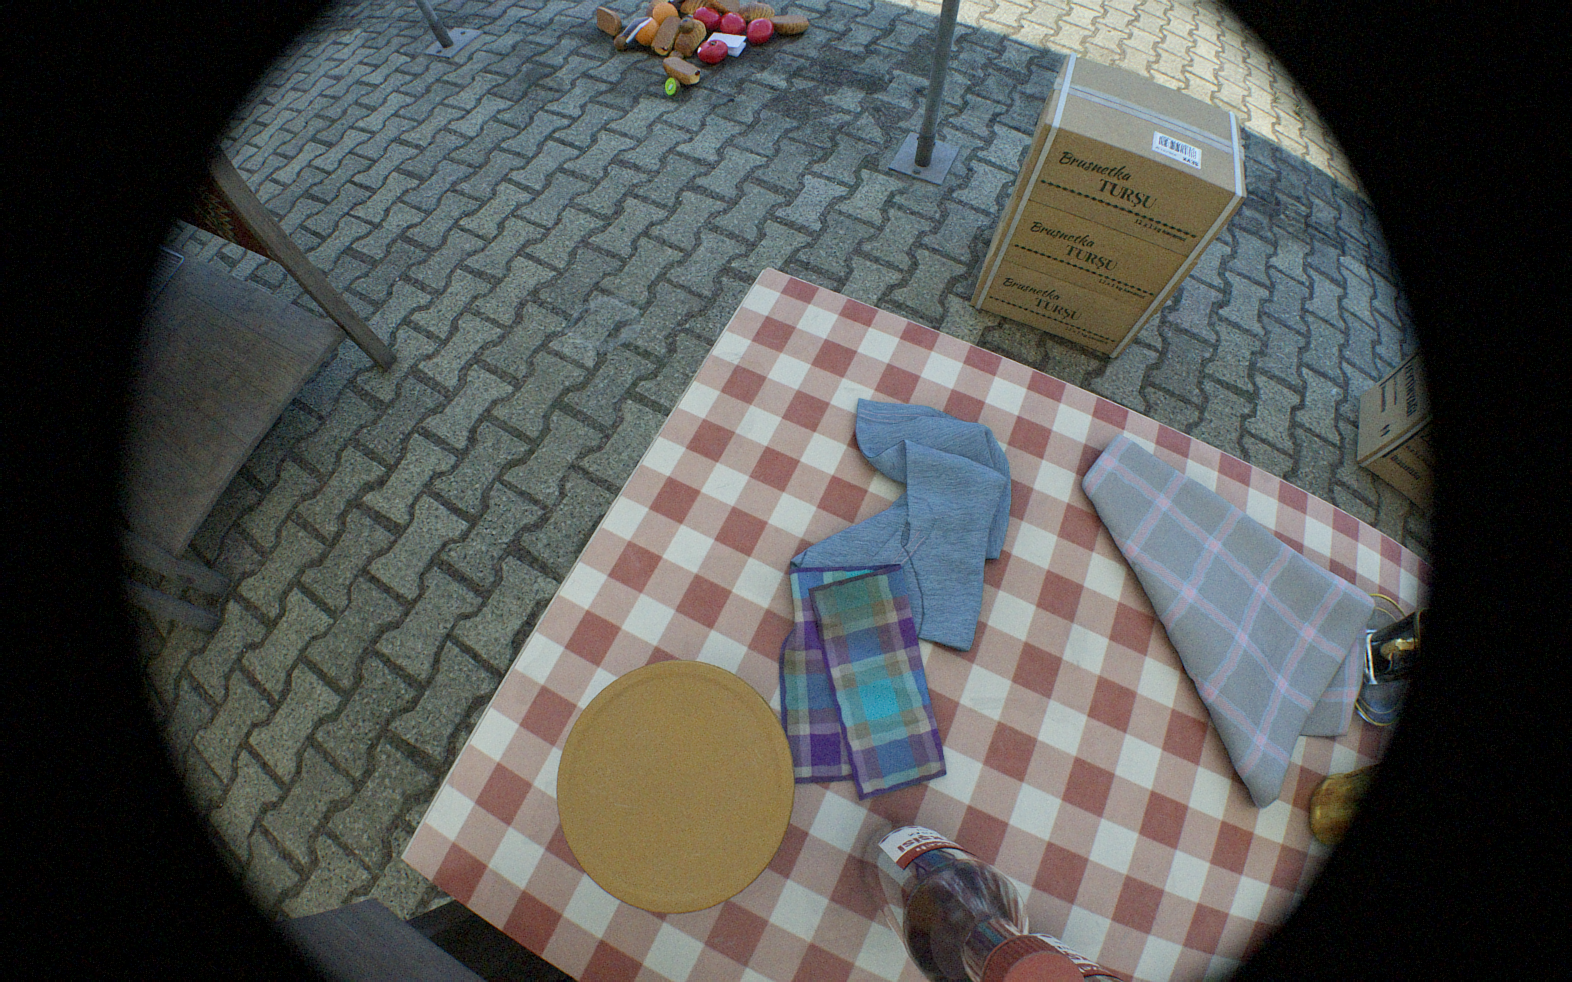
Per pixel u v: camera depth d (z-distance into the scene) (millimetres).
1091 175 1058
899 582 439
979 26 2063
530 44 2040
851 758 406
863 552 453
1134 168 1006
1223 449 1330
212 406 1196
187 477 1124
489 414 1383
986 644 439
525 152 1764
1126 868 374
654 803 320
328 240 1640
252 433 1164
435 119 1863
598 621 448
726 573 463
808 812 395
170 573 1045
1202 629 417
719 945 362
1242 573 441
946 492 464
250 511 1288
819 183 1681
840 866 381
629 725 336
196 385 1222
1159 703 419
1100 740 410
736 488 491
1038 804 394
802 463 500
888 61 1945
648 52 1987
